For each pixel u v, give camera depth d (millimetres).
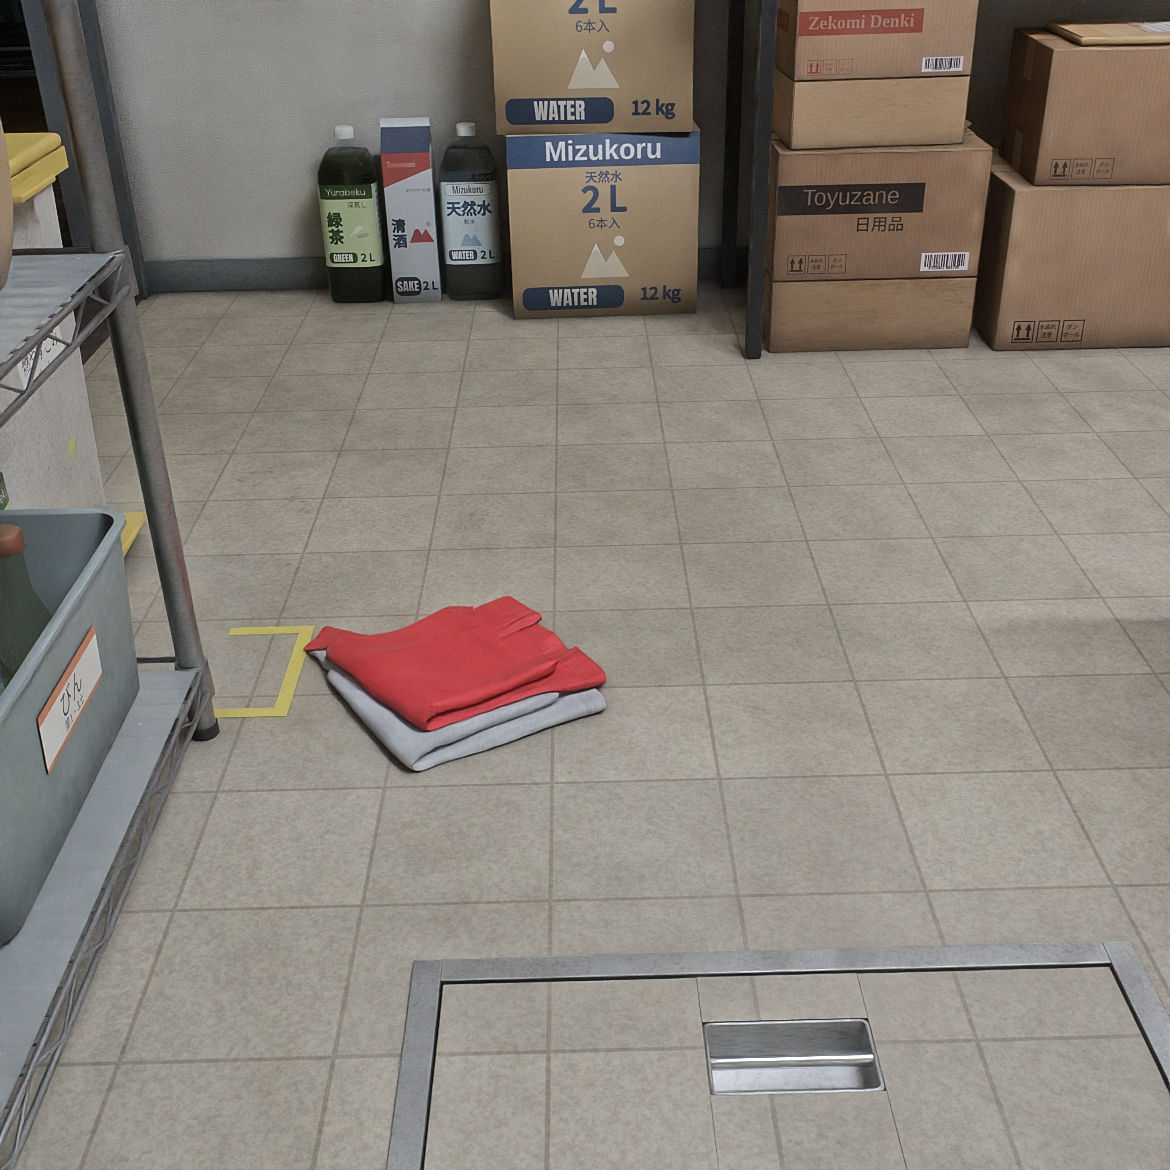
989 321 2178
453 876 1098
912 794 1180
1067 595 1477
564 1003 977
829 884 1081
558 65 2150
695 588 1507
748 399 2002
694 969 1001
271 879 1099
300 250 2503
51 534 1145
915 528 1625
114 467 1829
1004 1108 890
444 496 1729
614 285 2329
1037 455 1805
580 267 2311
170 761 1243
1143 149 2018
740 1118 887
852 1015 962
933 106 2014
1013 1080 909
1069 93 1982
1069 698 1304
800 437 1874
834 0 1931
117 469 1823
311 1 2291
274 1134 883
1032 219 2057
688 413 1959
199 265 2508
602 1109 895
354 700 1297
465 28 2317
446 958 1018
